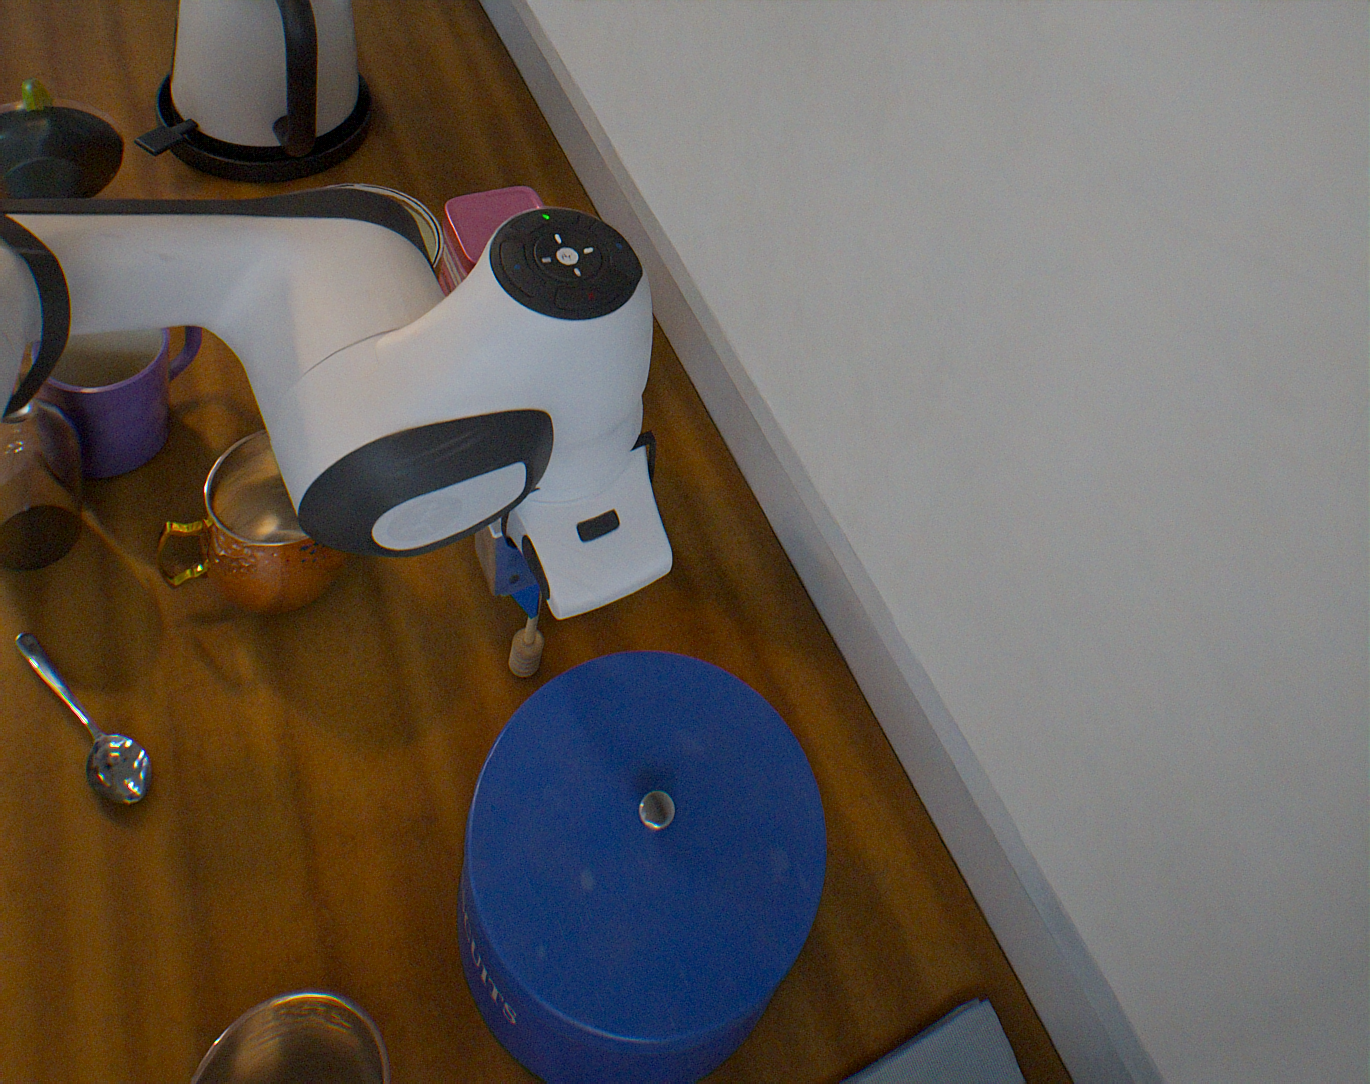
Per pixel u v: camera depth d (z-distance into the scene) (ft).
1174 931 0.761
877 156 0.912
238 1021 2.122
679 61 1.157
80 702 2.721
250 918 2.502
